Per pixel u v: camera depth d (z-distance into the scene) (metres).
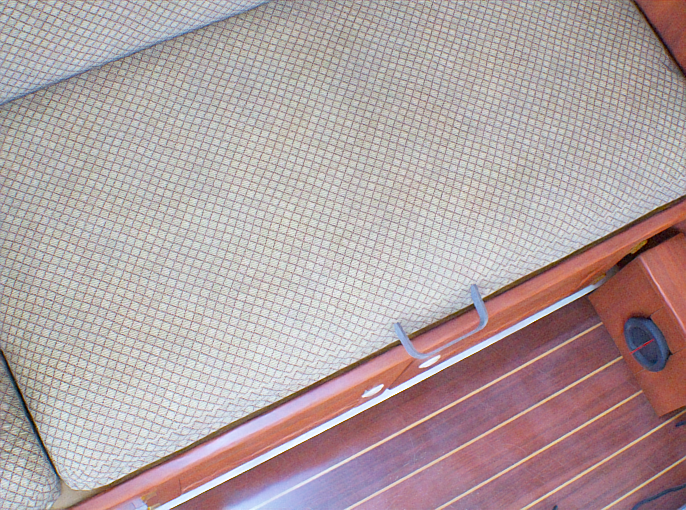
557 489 1.459
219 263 1.057
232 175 1.092
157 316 1.028
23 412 0.992
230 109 1.119
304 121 1.127
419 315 1.112
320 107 1.136
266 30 1.164
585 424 1.501
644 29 1.254
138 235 1.054
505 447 1.469
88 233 1.045
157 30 1.103
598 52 1.226
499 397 1.494
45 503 0.992
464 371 1.500
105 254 1.041
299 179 1.101
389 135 1.138
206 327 1.034
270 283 1.058
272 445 1.315
